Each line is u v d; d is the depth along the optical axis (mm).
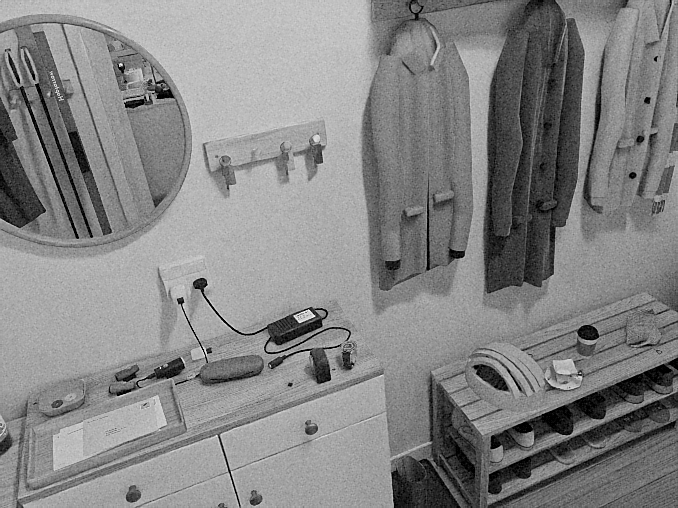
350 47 1370
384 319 1809
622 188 1834
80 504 1250
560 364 1859
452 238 1631
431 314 1877
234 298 1567
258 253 1531
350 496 1591
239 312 1593
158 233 1401
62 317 1407
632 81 1633
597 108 1743
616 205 1854
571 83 1548
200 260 1450
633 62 1598
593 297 2155
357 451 1516
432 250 1656
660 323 2044
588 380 1845
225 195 1421
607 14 1602
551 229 1806
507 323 2039
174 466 1302
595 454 2048
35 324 1389
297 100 1380
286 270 1589
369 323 1793
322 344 1509
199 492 1368
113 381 1464
